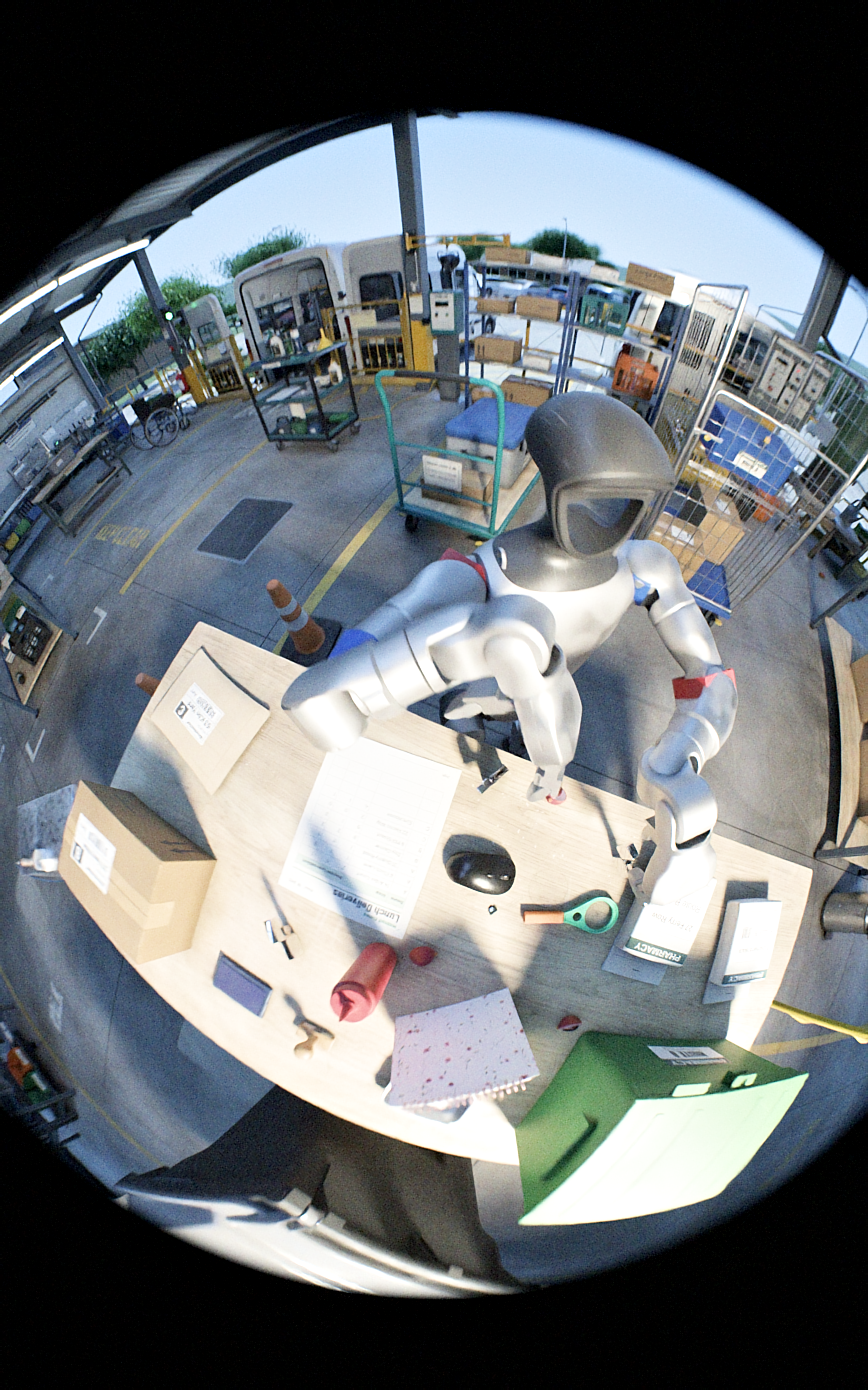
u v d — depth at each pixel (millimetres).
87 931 1084
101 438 2192
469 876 442
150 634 1778
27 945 939
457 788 523
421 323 2073
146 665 1691
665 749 296
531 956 423
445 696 781
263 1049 357
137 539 2229
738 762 1330
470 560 374
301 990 408
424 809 513
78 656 1791
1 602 1085
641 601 403
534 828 495
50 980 874
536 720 271
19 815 547
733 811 1248
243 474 2378
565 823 495
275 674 609
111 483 3001
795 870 409
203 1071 839
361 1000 275
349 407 2749
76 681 1706
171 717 567
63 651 1836
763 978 310
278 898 466
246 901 463
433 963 427
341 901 464
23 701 1479
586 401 186
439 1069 272
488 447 1541
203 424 3194
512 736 1196
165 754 560
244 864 486
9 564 2982
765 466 781
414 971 422
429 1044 322
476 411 1599
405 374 941
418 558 1826
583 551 296
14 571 2762
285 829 508
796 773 1268
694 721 305
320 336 3526
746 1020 307
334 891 470
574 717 296
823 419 525
